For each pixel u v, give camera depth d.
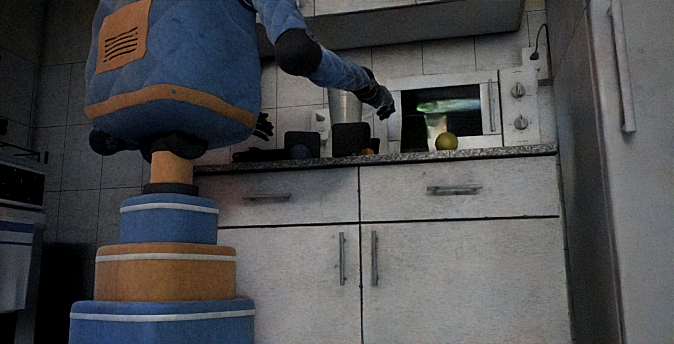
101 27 1.348
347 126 1.753
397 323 1.547
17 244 1.508
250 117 1.331
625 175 1.312
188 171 1.334
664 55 1.343
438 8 1.930
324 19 2.003
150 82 1.195
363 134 1.739
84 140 2.481
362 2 1.947
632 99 1.286
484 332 1.490
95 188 2.420
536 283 1.483
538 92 2.056
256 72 1.342
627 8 1.384
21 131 2.482
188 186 1.308
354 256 1.611
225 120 1.293
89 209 2.407
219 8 1.268
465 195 1.570
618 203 1.303
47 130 2.539
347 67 1.223
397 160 1.613
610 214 1.328
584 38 1.488
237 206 1.726
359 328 1.568
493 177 1.562
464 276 1.529
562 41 1.784
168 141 1.305
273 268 1.661
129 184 2.385
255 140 2.286
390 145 1.731
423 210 1.590
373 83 1.378
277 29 1.123
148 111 1.229
